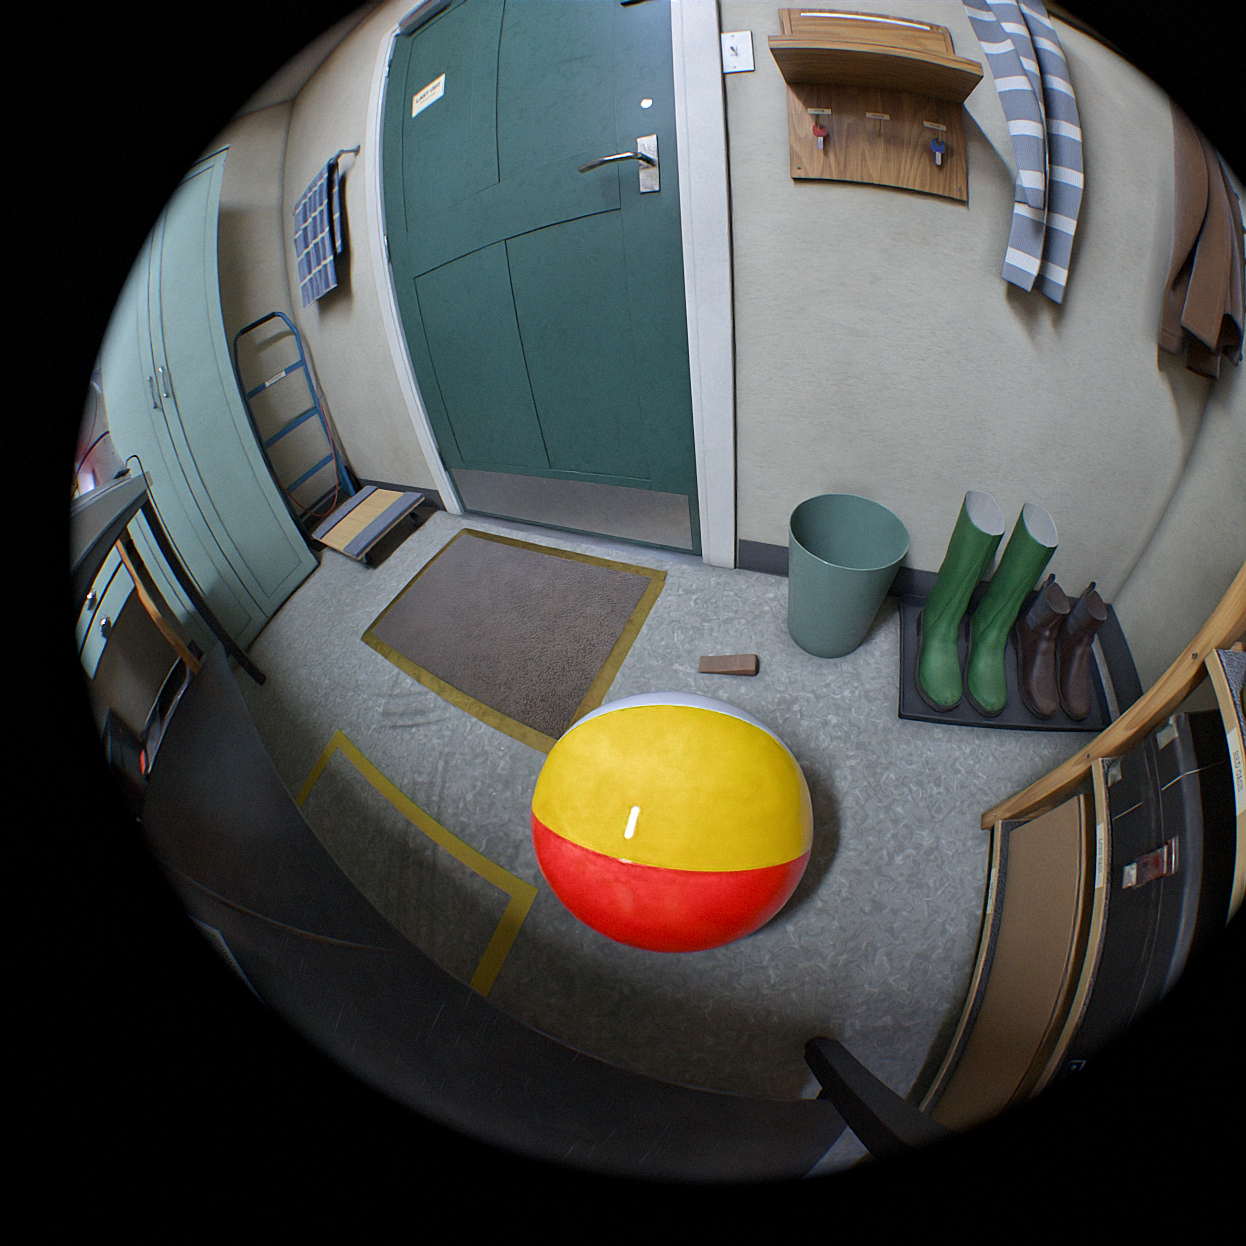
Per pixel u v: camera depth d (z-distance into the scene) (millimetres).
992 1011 158
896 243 519
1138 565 653
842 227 532
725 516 1001
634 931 273
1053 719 647
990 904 346
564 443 1038
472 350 921
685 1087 123
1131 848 154
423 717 741
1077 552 730
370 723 703
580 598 1037
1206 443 369
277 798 309
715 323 708
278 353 988
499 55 313
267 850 215
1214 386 302
